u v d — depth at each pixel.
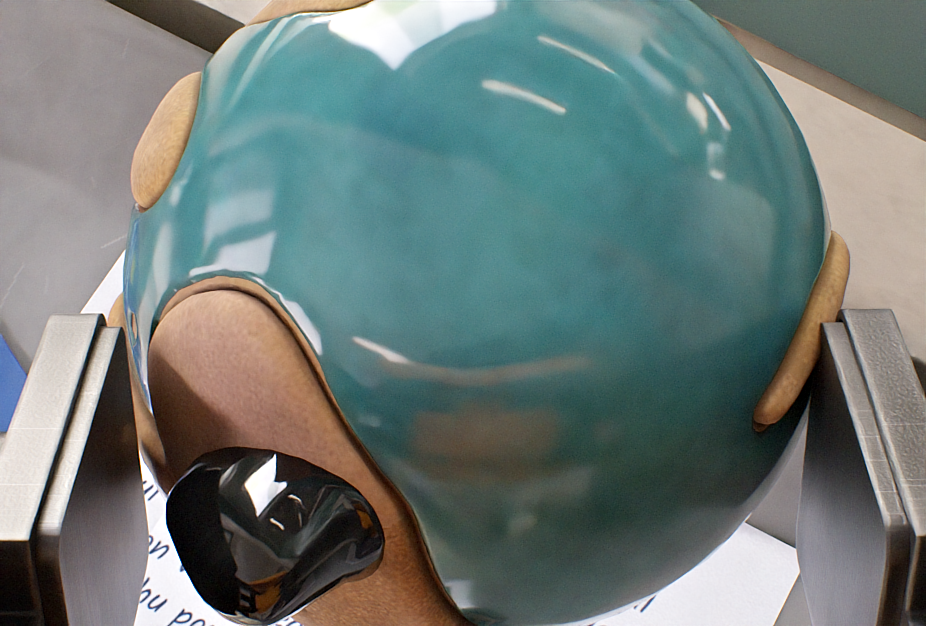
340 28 0.183
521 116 0.174
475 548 0.178
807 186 0.191
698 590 0.300
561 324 0.171
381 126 0.175
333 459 0.174
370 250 0.172
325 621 0.190
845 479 0.174
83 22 0.344
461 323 0.170
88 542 0.169
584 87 0.176
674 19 0.188
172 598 0.296
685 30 0.188
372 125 0.175
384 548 0.177
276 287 0.175
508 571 0.181
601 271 0.171
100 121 0.335
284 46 0.186
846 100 0.284
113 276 0.321
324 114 0.178
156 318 0.188
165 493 0.197
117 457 0.184
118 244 0.324
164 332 0.183
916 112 0.280
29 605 0.157
